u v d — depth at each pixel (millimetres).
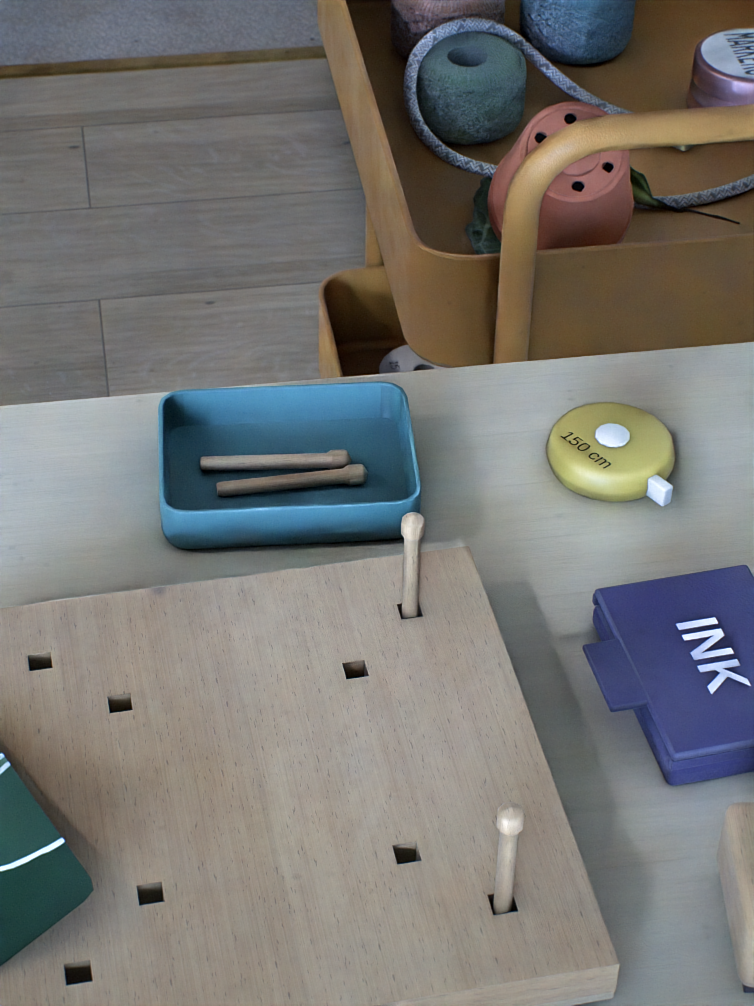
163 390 2235
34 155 2583
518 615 762
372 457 822
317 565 781
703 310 1092
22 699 700
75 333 2309
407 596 727
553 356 1097
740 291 1087
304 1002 611
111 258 2419
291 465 812
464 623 730
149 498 808
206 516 771
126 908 635
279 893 640
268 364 2272
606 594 746
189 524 773
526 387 864
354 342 1581
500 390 862
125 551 785
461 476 820
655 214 1206
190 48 2789
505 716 697
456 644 722
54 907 624
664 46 1353
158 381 2246
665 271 1071
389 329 1579
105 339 2301
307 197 2521
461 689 706
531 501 810
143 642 721
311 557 784
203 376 2254
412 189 1222
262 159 2584
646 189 1144
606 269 1064
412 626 729
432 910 636
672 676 716
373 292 1553
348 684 707
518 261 1029
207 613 732
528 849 655
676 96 1306
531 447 834
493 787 674
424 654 719
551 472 823
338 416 837
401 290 1104
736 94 1247
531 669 741
